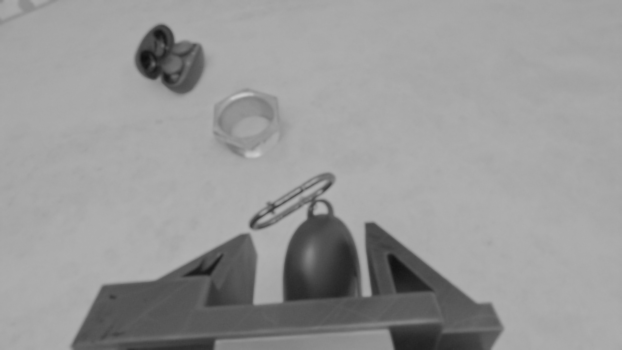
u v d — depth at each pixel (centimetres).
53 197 33.0
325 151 33.4
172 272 10.3
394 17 43.7
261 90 38.5
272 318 7.4
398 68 38.7
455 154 32.1
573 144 31.6
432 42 40.6
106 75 42.0
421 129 33.9
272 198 31.1
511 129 33.1
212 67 41.3
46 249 30.1
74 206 32.3
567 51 38.1
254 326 7.3
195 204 31.4
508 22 41.4
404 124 34.4
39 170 34.9
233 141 30.9
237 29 44.9
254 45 42.9
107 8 50.0
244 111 35.6
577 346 23.2
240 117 36.0
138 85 40.6
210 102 38.2
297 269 11.6
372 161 32.4
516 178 30.2
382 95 36.7
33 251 30.1
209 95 38.8
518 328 24.0
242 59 41.6
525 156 31.4
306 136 34.6
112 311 8.1
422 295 7.3
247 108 35.3
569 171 30.2
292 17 45.3
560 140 32.0
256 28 44.7
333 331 7.1
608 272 25.5
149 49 37.4
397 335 7.3
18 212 32.4
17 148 36.7
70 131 37.5
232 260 10.7
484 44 39.7
